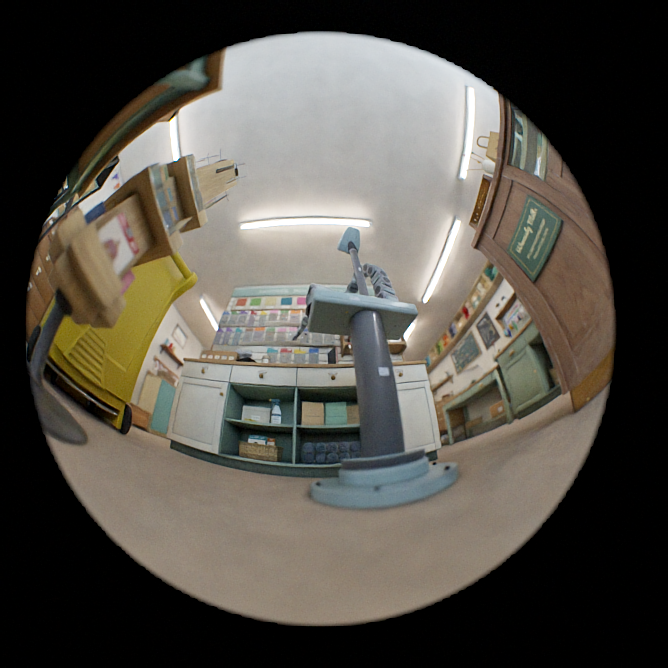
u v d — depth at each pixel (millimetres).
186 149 994
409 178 1456
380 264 2426
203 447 1035
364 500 325
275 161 1368
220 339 2096
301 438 1483
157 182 337
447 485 308
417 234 2014
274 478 863
